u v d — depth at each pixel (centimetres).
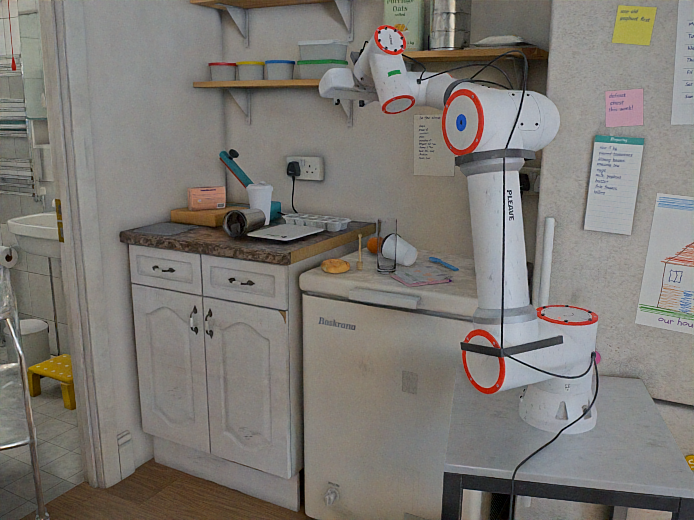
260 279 197.2
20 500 219.8
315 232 212.8
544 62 200.8
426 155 225.5
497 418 126.2
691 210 134.3
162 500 221.7
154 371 228.4
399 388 181.9
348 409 191.7
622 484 104.0
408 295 174.1
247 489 224.8
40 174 325.9
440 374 174.9
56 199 208.5
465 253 225.9
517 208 113.2
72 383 287.2
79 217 205.9
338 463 197.6
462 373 147.8
